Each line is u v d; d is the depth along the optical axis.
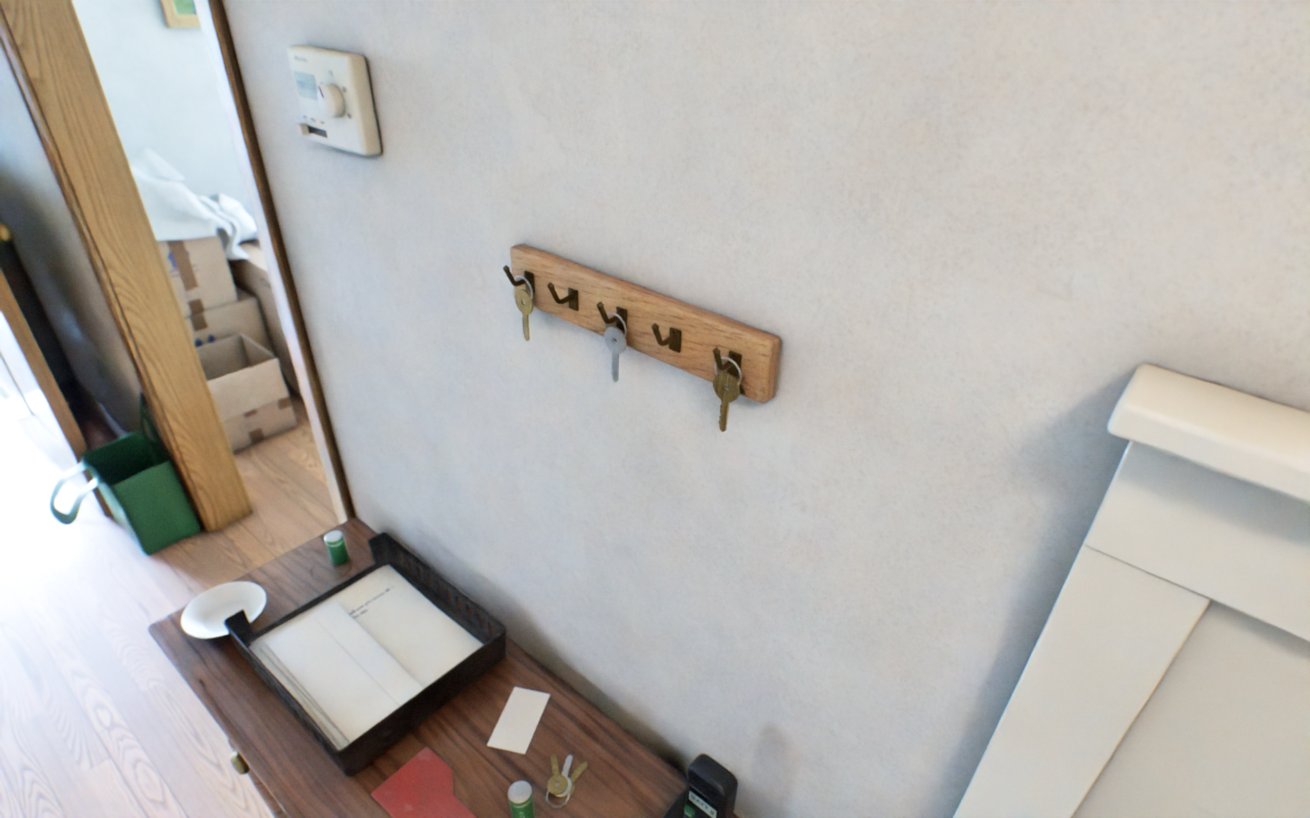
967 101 0.397
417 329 0.893
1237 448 0.327
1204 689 0.429
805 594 0.645
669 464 0.690
